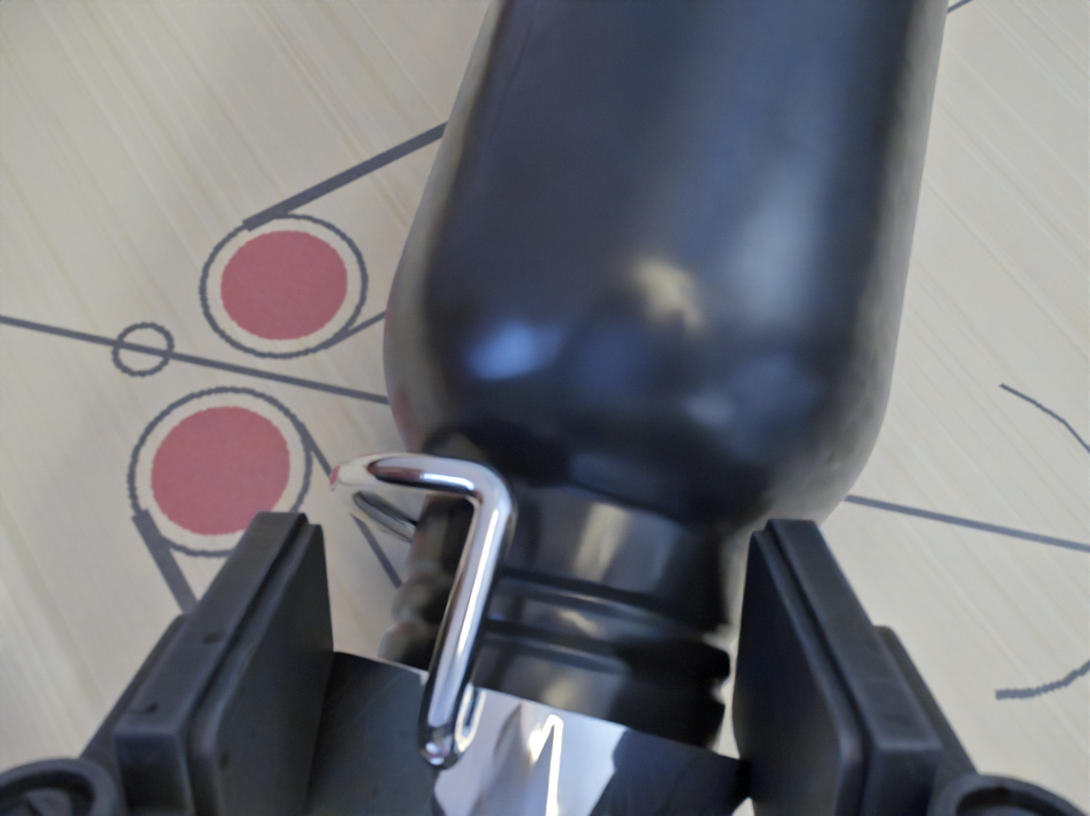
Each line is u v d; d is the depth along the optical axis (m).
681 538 0.106
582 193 0.103
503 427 0.105
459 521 0.110
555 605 0.101
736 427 0.101
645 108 0.106
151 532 0.156
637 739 0.093
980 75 0.210
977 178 0.199
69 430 0.162
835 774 0.074
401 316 0.117
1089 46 0.216
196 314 0.172
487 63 0.124
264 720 0.086
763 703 0.099
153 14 0.196
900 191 0.118
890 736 0.071
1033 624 0.164
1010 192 0.198
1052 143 0.204
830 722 0.075
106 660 0.148
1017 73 0.211
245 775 0.081
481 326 0.105
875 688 0.076
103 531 0.156
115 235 0.176
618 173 0.103
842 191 0.109
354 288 0.176
